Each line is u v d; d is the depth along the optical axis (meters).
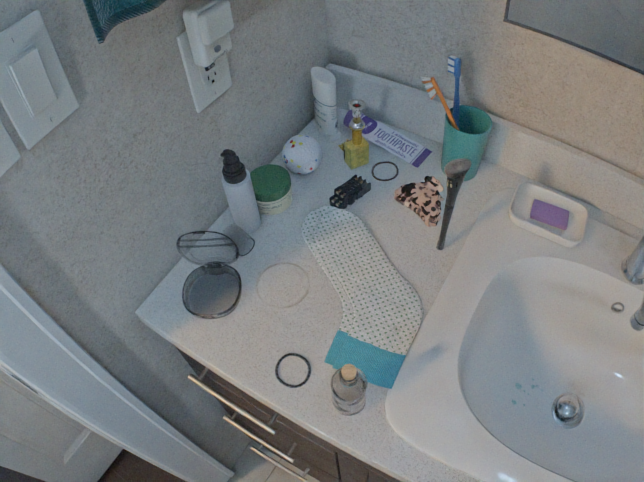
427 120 0.777
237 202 0.642
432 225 0.683
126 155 0.517
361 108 0.679
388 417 0.514
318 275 0.648
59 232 0.469
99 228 0.524
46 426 0.959
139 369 0.703
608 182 0.646
